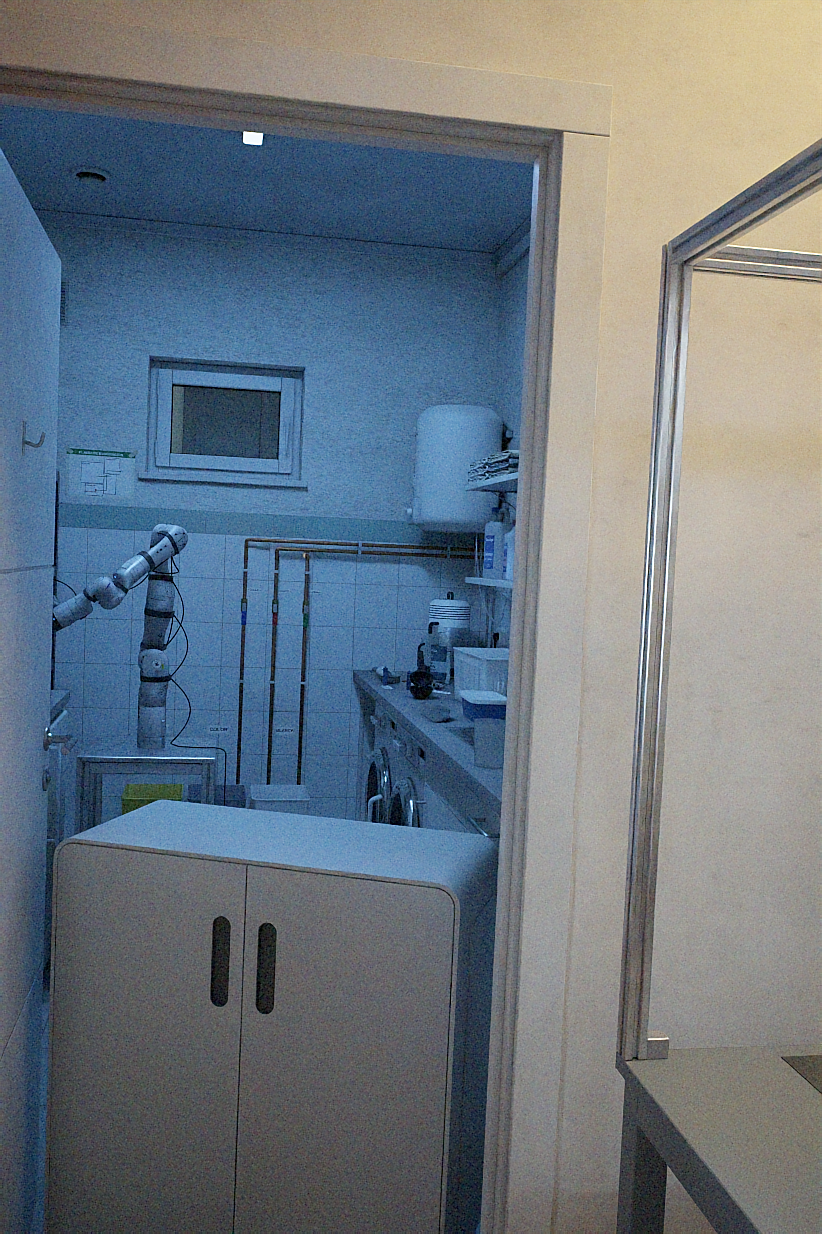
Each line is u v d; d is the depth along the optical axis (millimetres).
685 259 1305
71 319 4846
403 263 5082
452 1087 1974
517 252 4777
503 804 1625
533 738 1565
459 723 3644
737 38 1561
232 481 4984
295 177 4199
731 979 1656
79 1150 2172
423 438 4832
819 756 1657
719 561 1608
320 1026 2026
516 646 1593
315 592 5107
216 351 4962
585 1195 1638
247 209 4620
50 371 2202
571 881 1601
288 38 1454
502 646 4909
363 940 1997
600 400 1561
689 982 1644
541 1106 1604
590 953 1614
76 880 2146
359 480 5113
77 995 2157
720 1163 1156
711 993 1652
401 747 4081
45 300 2110
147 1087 2126
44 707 2275
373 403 5101
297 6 1454
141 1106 2131
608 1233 1648
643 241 1557
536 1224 1615
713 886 1641
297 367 5052
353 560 5132
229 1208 2092
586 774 1594
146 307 4897
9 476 1805
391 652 5192
